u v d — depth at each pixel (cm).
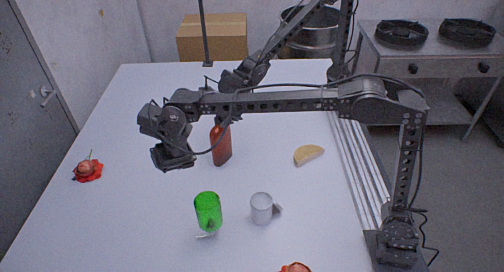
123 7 220.1
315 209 107.6
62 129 149.4
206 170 122.4
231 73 101.0
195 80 172.7
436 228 193.3
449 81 291.5
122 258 95.6
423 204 206.9
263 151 129.6
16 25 121.1
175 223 104.7
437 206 205.4
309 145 127.8
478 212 201.1
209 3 246.6
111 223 105.1
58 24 146.8
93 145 134.6
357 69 284.1
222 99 67.3
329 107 62.0
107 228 103.7
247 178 118.8
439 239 187.6
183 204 110.4
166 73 179.2
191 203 110.7
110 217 106.9
